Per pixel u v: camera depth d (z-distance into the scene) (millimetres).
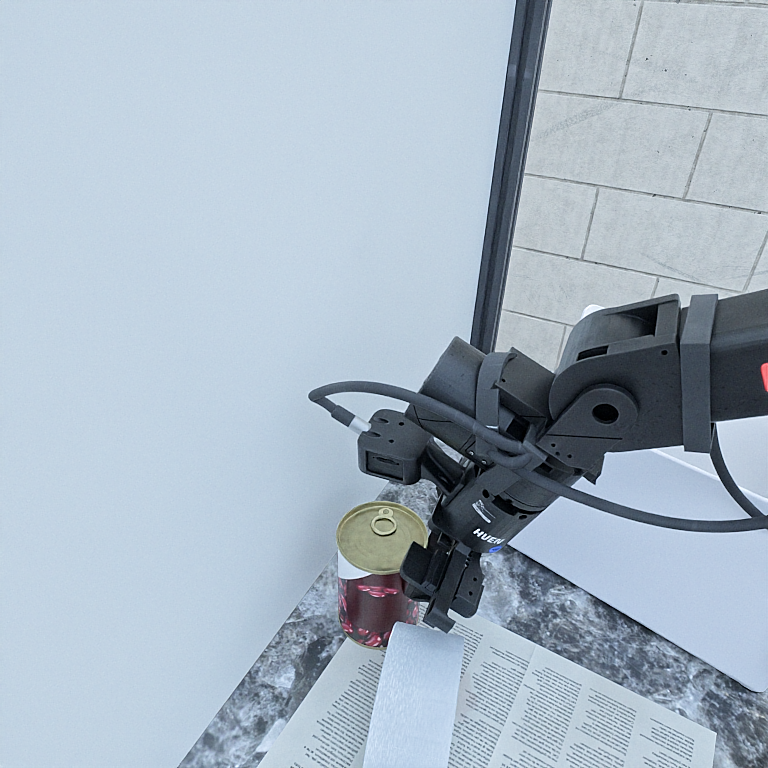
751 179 1421
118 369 290
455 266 696
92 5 226
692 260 1567
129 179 263
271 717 489
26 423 253
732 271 1539
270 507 468
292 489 492
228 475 402
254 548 464
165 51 260
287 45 329
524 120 670
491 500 397
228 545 428
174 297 309
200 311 329
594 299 1733
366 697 505
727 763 472
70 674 322
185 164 289
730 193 1454
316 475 526
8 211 221
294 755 467
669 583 520
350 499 616
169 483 349
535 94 671
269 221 360
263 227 357
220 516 408
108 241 263
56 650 308
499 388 353
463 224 677
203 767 458
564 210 1644
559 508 564
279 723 486
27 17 207
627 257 1634
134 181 266
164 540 361
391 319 573
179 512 366
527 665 532
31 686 300
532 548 610
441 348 741
